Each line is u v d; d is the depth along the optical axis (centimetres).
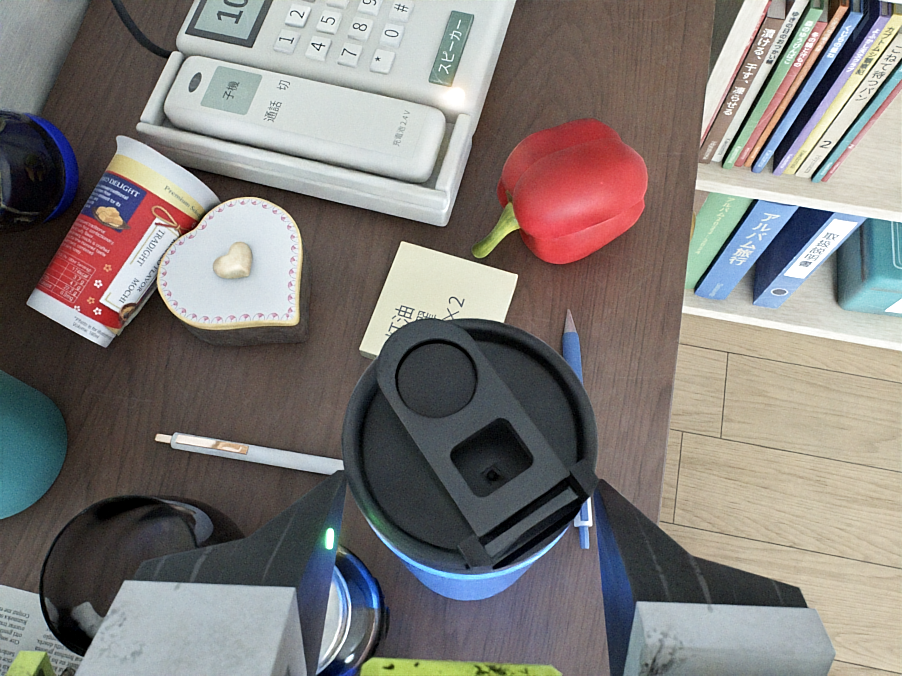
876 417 126.2
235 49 49.2
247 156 47.3
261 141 47.4
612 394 45.7
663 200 50.0
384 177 48.0
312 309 47.9
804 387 128.2
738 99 83.0
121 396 46.2
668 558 18.2
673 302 47.6
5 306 48.4
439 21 49.5
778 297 121.6
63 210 49.1
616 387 45.8
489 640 41.2
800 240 108.5
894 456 124.0
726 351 130.6
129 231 43.9
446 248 49.1
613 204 43.6
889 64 74.8
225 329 44.4
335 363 46.7
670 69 53.5
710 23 54.7
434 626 41.5
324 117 46.6
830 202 92.6
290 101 47.1
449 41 48.6
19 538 43.5
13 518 43.9
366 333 46.0
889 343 123.7
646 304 47.6
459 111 48.0
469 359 22.4
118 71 54.3
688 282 124.7
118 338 47.5
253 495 44.1
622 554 18.3
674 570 17.7
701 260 117.3
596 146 43.7
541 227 42.7
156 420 45.7
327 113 46.7
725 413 127.0
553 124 52.1
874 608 116.3
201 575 17.3
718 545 119.9
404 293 46.8
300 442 45.1
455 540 22.1
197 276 44.7
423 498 22.5
